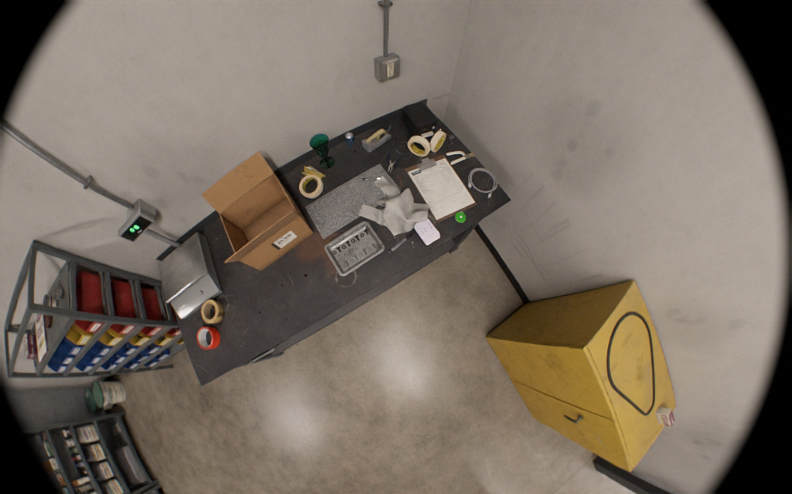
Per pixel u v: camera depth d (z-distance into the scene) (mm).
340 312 1626
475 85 1061
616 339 666
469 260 1913
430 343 1746
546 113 803
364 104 1059
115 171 517
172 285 893
